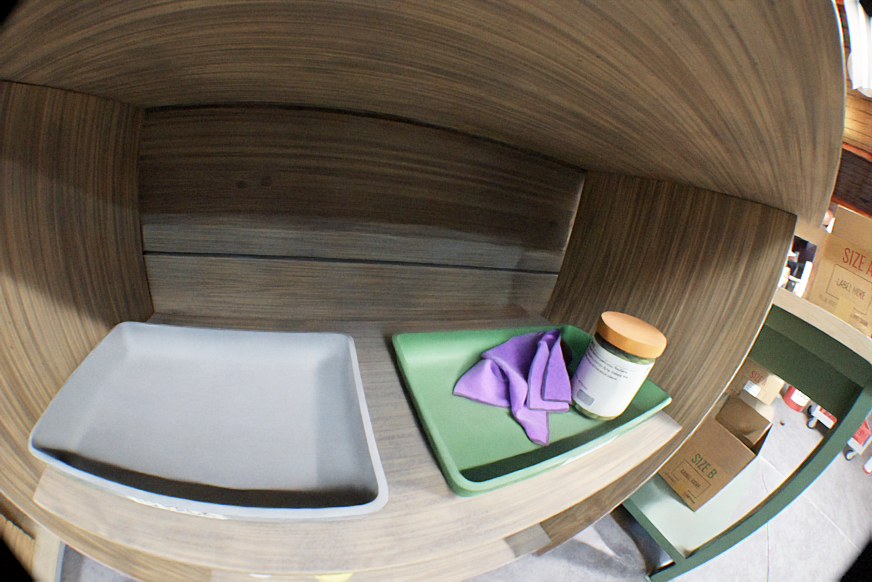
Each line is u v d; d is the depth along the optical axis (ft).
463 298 1.810
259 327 1.322
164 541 0.259
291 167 1.192
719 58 0.191
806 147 0.204
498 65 0.527
